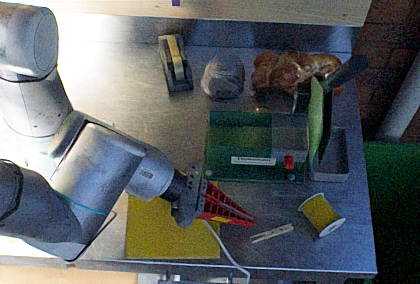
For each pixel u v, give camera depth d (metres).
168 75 1.254
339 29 1.292
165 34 1.336
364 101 1.565
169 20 1.293
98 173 0.786
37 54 0.827
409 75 1.367
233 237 1.078
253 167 1.155
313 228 1.091
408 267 1.714
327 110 0.979
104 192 0.796
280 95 1.281
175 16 1.271
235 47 1.367
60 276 1.683
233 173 1.146
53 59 0.891
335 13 1.237
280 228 1.081
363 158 1.187
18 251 1.052
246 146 1.075
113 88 1.284
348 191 1.140
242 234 1.082
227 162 1.143
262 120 1.128
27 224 0.704
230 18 1.268
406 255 1.739
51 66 0.888
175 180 0.954
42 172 1.122
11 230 0.696
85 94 1.272
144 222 1.080
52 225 0.741
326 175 1.123
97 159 0.785
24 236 0.727
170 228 1.075
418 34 1.313
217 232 1.069
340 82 0.832
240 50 1.359
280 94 1.283
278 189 1.140
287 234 1.083
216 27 1.307
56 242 0.779
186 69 1.261
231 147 1.077
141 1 1.233
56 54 0.900
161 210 1.097
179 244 1.055
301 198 1.129
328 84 0.887
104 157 0.786
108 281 1.677
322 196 1.078
